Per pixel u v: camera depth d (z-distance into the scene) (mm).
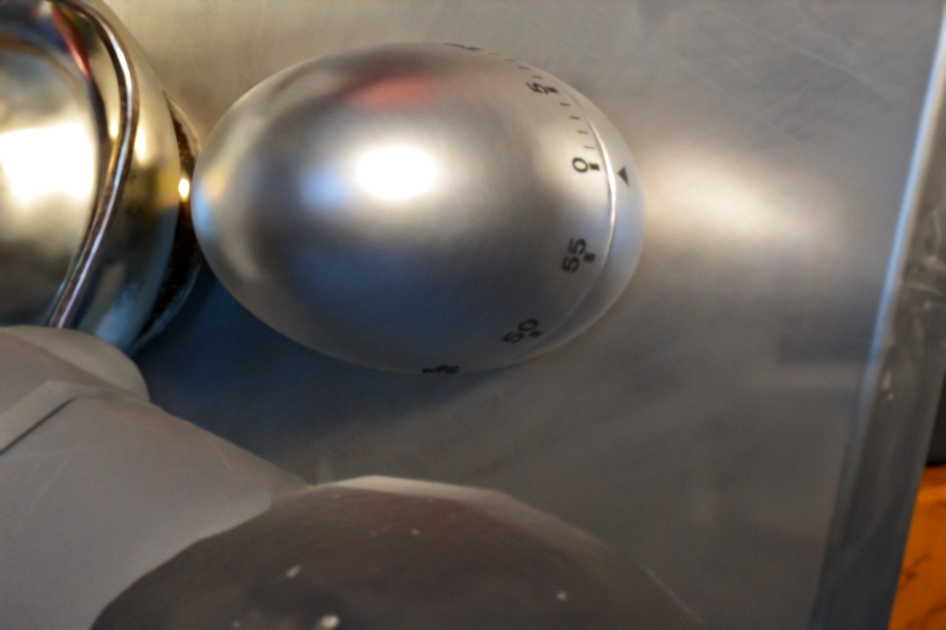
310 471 330
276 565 69
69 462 77
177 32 371
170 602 69
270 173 257
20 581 73
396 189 254
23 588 73
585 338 305
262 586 68
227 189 262
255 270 261
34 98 304
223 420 344
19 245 297
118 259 303
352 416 328
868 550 282
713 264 295
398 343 266
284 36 355
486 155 260
